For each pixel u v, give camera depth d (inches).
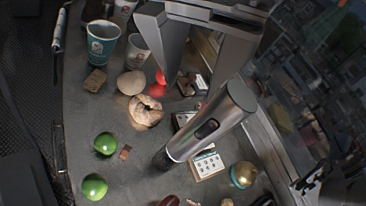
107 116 14.76
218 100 8.09
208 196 14.97
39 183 26.86
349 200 4.98
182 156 11.29
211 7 3.29
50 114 41.68
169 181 14.12
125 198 11.43
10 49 42.79
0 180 19.74
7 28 45.43
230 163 18.84
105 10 23.72
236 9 3.35
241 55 3.93
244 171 16.92
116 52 20.11
